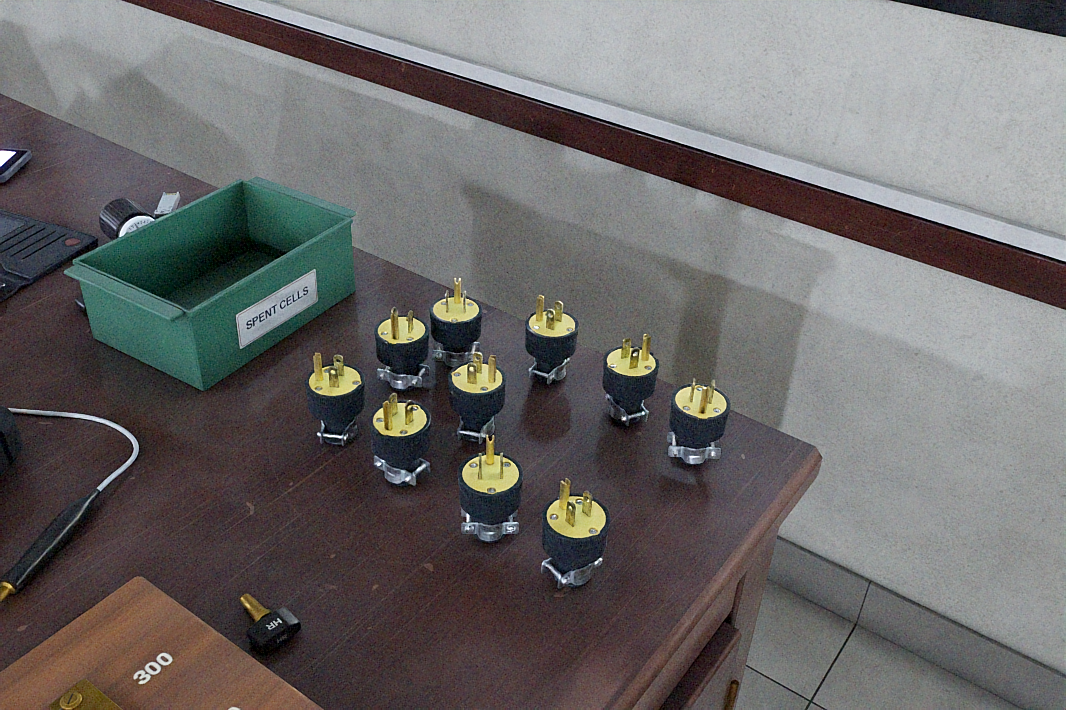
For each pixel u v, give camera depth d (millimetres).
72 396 733
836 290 1475
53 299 835
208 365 737
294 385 754
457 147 1790
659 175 1552
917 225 1346
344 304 846
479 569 613
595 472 688
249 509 647
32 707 488
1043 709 1578
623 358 716
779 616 1736
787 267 1506
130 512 641
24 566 586
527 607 591
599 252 1706
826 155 1391
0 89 2659
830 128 1370
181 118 2240
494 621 582
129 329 756
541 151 1682
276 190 858
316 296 817
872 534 1634
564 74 1586
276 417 723
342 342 801
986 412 1422
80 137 1094
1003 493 1463
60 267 876
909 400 1485
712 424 667
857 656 1673
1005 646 1576
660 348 1722
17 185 997
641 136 1539
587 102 1565
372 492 664
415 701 536
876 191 1355
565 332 740
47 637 561
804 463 706
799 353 1561
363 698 537
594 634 577
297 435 708
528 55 1610
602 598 599
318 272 810
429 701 537
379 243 2033
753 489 681
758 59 1386
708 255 1579
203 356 729
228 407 730
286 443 700
